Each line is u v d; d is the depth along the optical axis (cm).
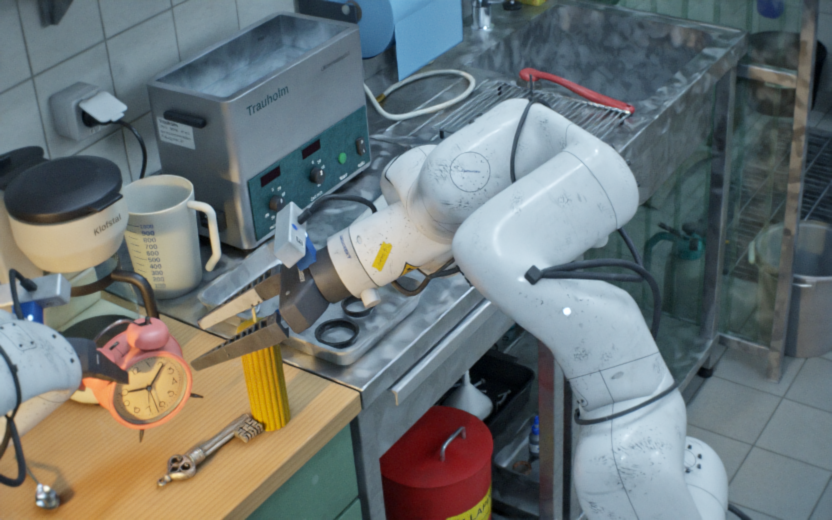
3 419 103.9
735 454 273.3
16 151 161.6
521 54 265.2
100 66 185.8
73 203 144.7
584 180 104.1
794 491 261.1
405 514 217.1
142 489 143.2
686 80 233.4
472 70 243.3
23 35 171.5
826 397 287.7
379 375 160.1
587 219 104.1
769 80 257.9
